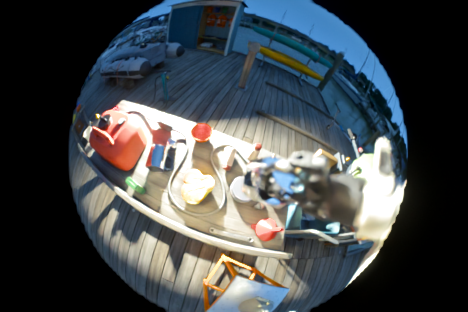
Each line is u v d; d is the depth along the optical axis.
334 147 2.259
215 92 2.244
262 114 2.175
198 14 2.246
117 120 0.405
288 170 0.198
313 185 0.170
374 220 0.068
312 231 0.518
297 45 2.604
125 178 0.472
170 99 1.878
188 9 1.993
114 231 0.767
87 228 0.472
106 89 1.706
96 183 0.914
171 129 0.647
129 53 1.822
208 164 0.630
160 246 0.905
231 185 0.587
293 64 3.174
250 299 0.385
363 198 0.099
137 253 0.763
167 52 1.940
